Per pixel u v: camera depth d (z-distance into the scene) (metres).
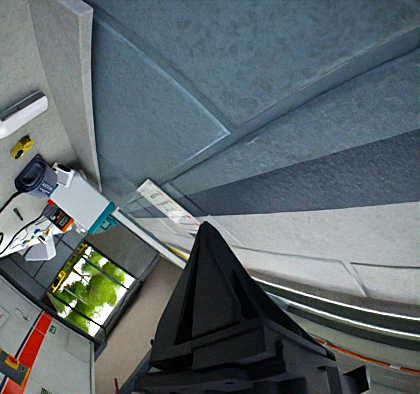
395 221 0.137
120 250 6.745
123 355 4.326
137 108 0.245
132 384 3.084
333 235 0.213
